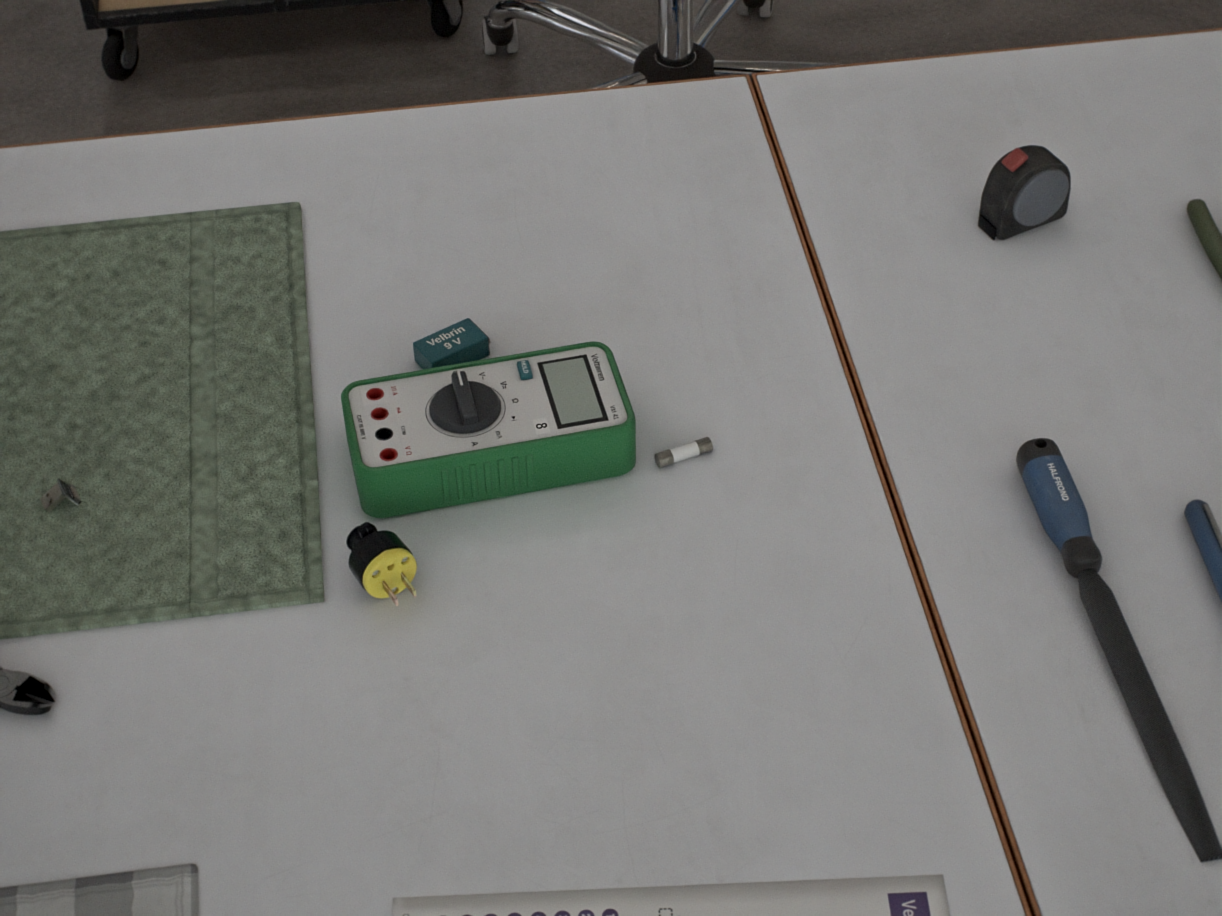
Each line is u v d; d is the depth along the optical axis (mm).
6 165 1579
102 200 1546
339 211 1532
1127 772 1159
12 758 1178
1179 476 1324
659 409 1375
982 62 1658
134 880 1117
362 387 1332
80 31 3238
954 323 1432
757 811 1144
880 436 1354
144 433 1360
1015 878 1111
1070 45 1673
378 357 1416
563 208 1531
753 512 1307
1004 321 1433
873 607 1249
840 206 1528
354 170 1568
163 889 1113
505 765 1169
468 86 3115
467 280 1473
